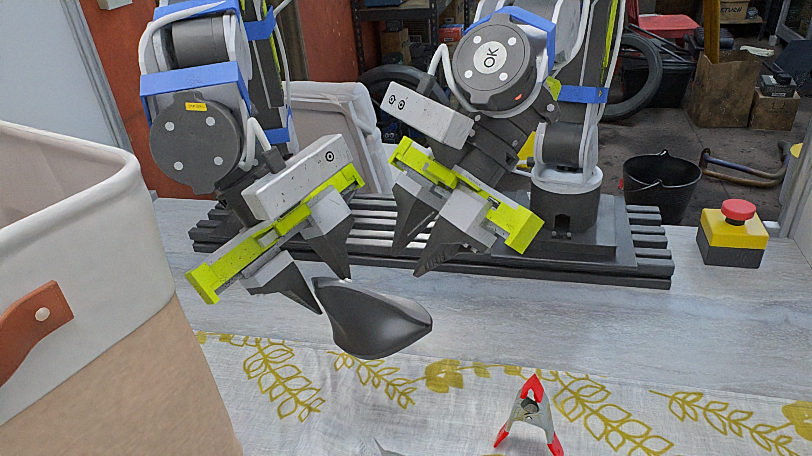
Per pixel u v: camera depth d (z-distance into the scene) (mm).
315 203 506
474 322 709
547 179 740
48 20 868
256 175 455
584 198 732
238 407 618
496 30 425
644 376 613
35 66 851
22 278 331
